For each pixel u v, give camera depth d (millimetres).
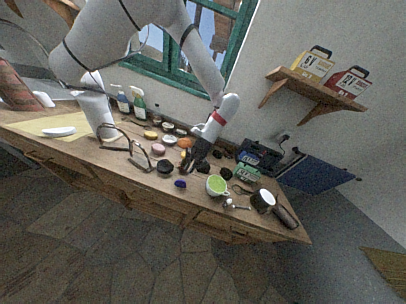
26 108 432
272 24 399
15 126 359
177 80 724
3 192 692
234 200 447
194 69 257
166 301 583
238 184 529
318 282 677
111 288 555
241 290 723
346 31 367
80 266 575
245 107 629
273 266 913
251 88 558
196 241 881
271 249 1032
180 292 628
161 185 385
